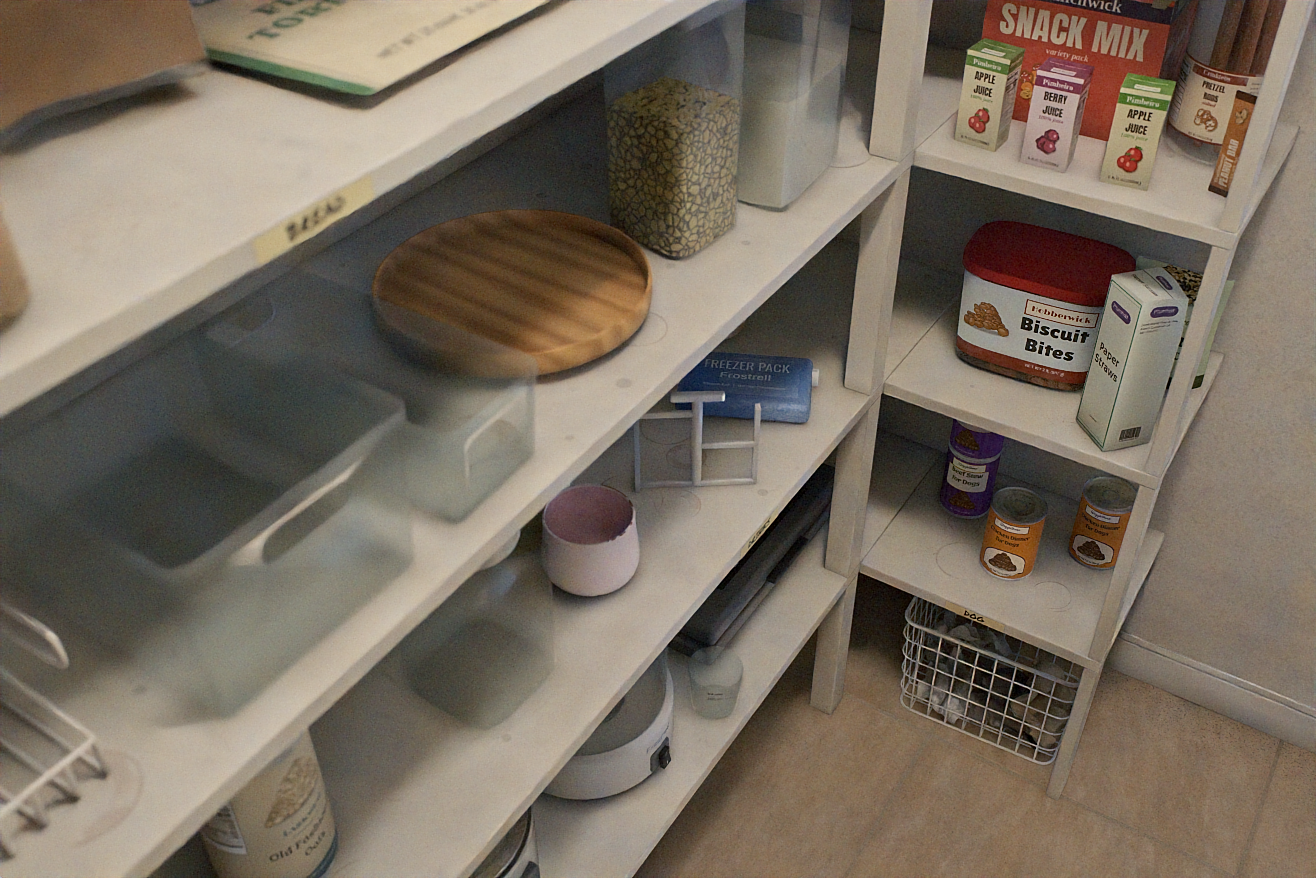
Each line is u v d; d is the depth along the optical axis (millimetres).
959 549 1841
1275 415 1677
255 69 777
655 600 1320
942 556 1829
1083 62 1404
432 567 905
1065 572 1804
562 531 1363
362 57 771
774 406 1537
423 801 1129
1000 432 1562
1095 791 1872
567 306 1138
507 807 1124
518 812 1130
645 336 1132
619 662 1255
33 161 698
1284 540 1768
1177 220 1299
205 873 1073
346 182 680
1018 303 1551
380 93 768
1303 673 1868
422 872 1073
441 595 899
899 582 1796
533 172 1379
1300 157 1489
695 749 1564
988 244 1596
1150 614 1964
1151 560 1823
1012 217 1734
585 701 1216
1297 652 1854
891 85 1351
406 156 712
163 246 626
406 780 1146
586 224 1225
